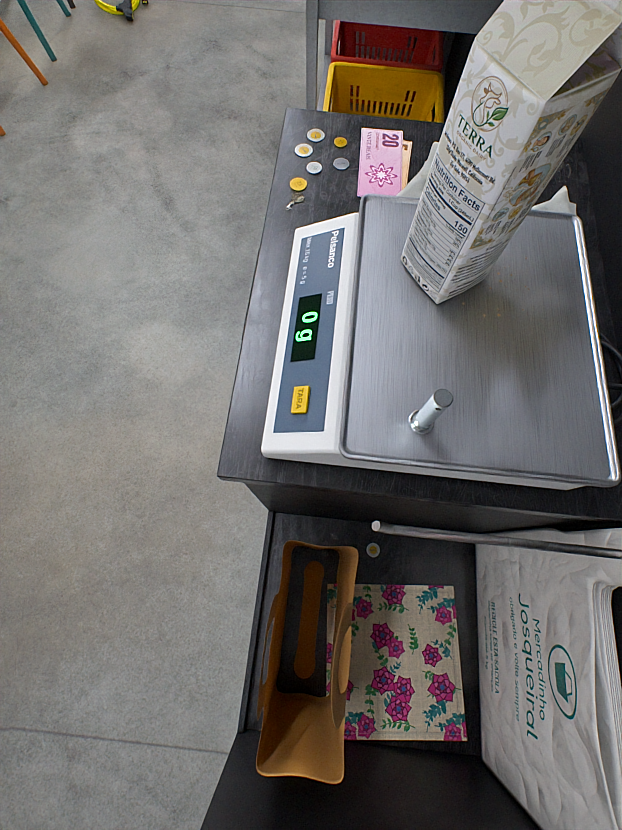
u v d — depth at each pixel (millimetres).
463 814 564
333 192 615
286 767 509
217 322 1499
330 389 431
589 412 405
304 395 436
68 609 1165
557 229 485
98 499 1272
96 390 1396
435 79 1459
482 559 801
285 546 624
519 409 405
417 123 672
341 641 488
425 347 426
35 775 1034
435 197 356
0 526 1237
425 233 390
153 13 2120
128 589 1186
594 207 616
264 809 527
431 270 412
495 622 722
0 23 1674
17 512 1252
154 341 1466
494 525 679
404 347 425
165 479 1298
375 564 855
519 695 624
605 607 486
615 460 386
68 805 1016
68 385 1399
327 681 779
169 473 1305
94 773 1039
